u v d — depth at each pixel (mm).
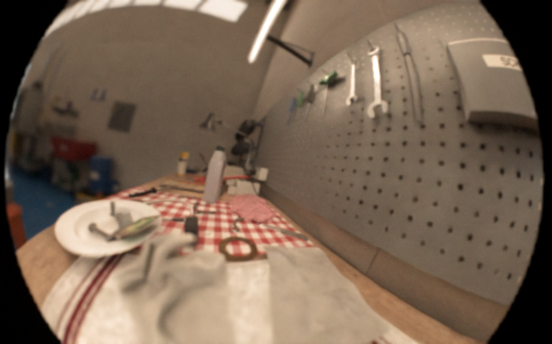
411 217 187
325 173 376
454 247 70
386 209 199
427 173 137
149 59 1201
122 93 1123
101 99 905
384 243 184
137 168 1517
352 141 302
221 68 1873
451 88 78
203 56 1661
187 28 1323
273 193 836
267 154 879
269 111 1061
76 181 717
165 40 1216
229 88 2029
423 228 127
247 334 86
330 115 390
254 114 2135
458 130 83
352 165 293
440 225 102
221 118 2078
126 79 1089
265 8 1843
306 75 713
